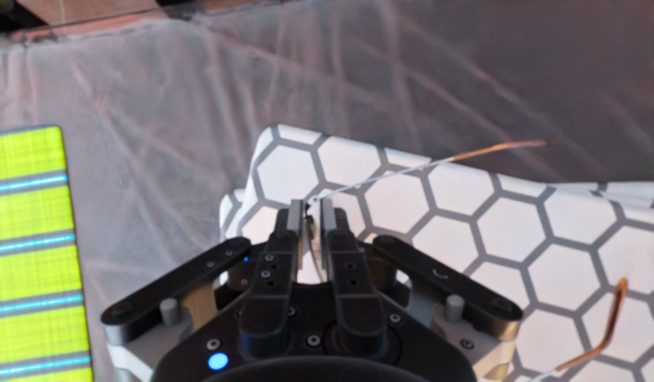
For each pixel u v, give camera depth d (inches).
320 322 3.97
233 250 5.32
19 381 9.33
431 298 4.70
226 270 5.11
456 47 8.64
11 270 9.43
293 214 6.55
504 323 3.93
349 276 4.38
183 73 9.22
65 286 9.29
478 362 3.76
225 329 3.87
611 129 8.29
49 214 9.38
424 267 4.88
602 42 8.35
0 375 9.38
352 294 4.05
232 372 2.29
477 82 8.57
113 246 9.28
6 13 18.60
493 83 8.54
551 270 7.42
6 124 9.62
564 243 7.41
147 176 9.25
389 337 3.76
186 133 9.18
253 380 2.15
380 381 2.16
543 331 7.40
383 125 8.75
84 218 9.37
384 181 7.73
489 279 7.51
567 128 8.37
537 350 7.40
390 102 8.75
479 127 8.55
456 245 7.58
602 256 7.34
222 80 9.13
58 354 9.26
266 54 9.04
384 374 2.22
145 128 9.28
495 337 4.04
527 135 8.45
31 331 9.34
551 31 8.45
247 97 9.06
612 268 7.32
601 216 7.37
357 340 3.40
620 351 7.28
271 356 3.48
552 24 8.46
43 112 9.54
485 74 8.56
